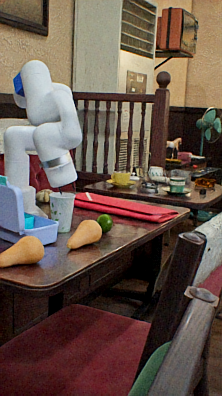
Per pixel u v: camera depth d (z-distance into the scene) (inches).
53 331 50.32
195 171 147.48
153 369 18.66
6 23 93.17
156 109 103.84
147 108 130.87
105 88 114.10
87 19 113.43
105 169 112.95
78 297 89.94
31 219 52.95
